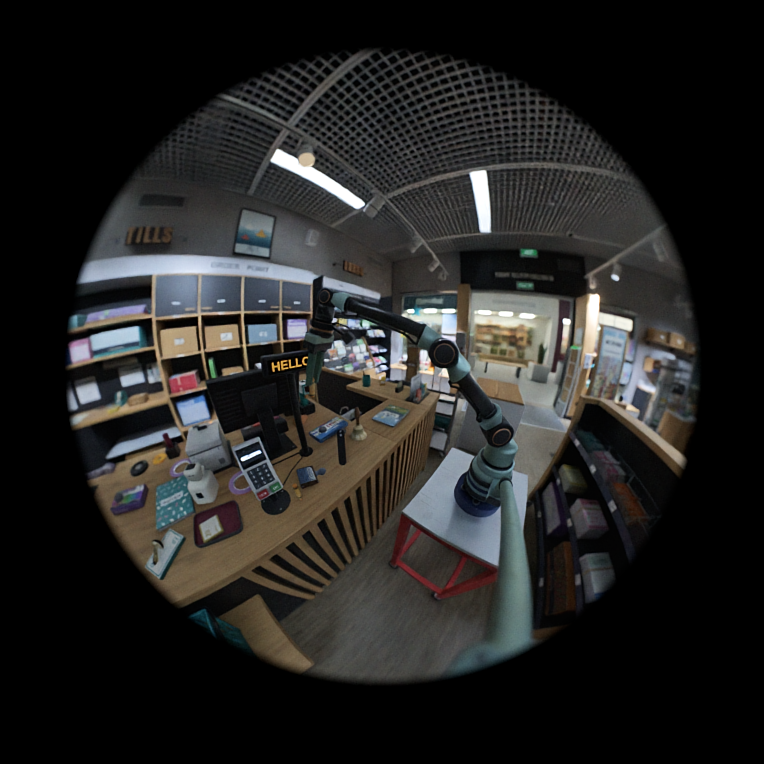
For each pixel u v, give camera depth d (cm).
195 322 109.7
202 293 91.3
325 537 40.0
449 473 51.9
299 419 53.1
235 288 118.6
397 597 37.9
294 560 25.6
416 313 393.1
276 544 21.1
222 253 115.6
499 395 148.3
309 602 29.2
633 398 103.4
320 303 34.7
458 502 38.0
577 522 25.0
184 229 64.9
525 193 96.2
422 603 33.0
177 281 66.9
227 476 35.5
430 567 55.4
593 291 149.8
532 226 150.1
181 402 88.5
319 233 221.0
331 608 28.5
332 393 207.0
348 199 167.0
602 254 105.5
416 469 119.5
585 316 150.9
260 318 179.6
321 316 35.4
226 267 103.8
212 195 70.8
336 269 272.1
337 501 38.6
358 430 68.9
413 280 394.9
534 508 69.9
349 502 48.3
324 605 29.5
